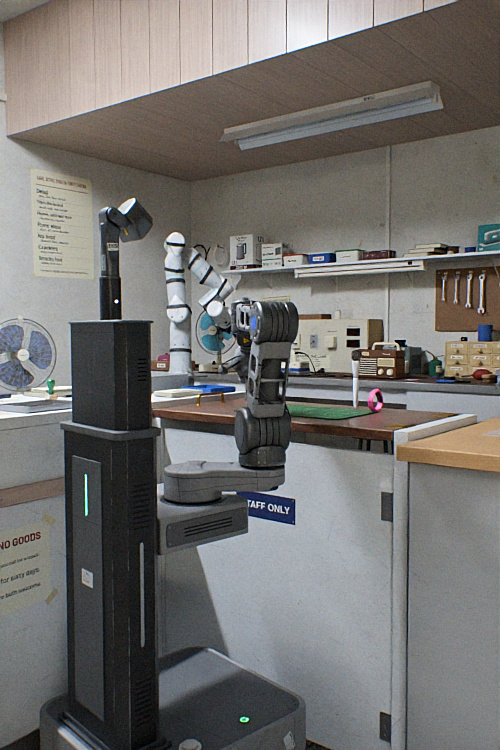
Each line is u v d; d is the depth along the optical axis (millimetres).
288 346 1561
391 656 1690
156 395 2305
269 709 1643
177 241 3943
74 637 1556
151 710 1474
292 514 1847
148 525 1448
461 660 1528
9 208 4105
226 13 3041
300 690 1861
